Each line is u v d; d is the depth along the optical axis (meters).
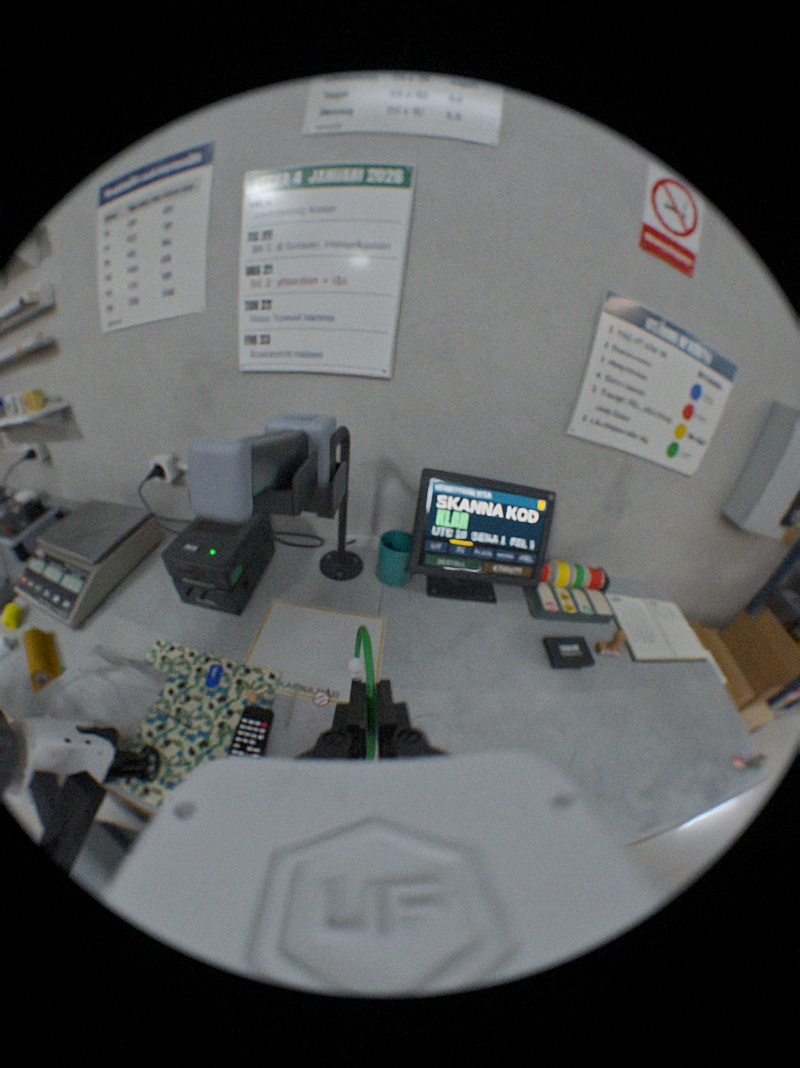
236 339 0.475
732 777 0.236
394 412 0.548
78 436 0.608
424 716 0.405
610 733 0.367
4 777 0.078
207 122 0.186
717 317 0.305
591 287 0.355
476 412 0.531
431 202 0.311
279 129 0.219
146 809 0.219
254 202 0.306
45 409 0.470
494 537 0.527
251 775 0.054
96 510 0.564
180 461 0.644
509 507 0.519
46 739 0.134
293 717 0.380
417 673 0.468
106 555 0.478
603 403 0.473
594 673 0.472
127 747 0.275
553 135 0.190
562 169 0.231
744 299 0.255
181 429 0.593
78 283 0.355
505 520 0.522
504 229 0.325
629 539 0.655
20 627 0.350
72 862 0.081
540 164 0.234
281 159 0.261
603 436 0.511
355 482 0.645
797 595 0.633
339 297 0.419
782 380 0.311
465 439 0.566
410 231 0.347
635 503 0.593
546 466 0.576
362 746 0.099
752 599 0.735
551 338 0.427
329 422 0.256
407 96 0.177
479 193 0.290
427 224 0.337
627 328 0.378
